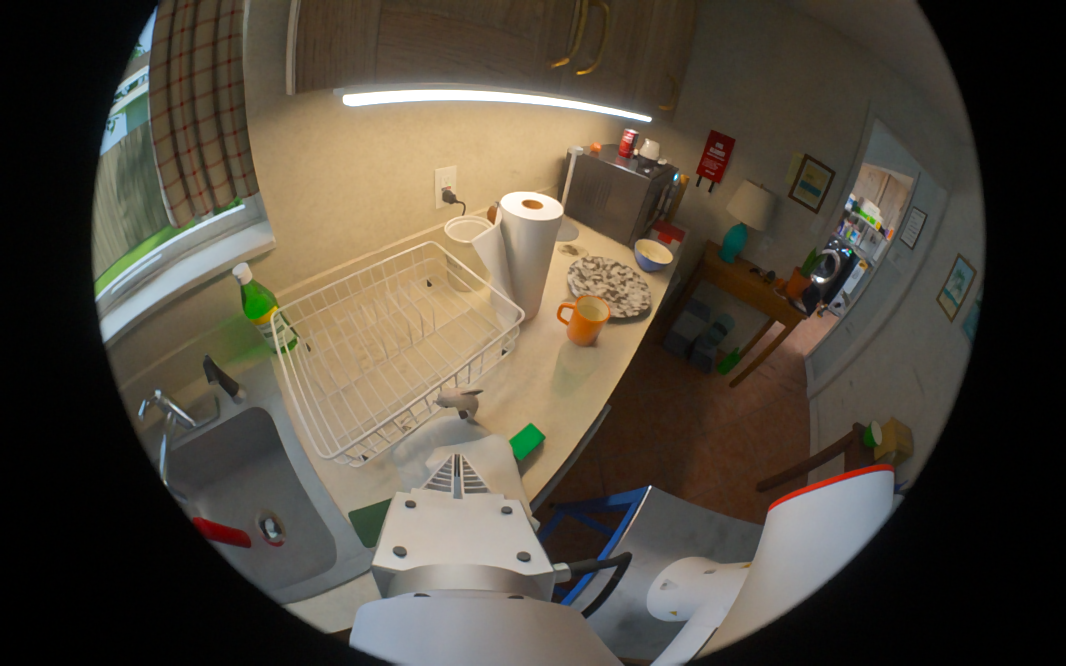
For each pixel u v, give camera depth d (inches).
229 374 9.88
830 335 52.27
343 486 8.53
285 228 14.52
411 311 22.28
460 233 26.69
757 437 40.09
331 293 19.51
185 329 6.83
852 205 81.71
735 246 48.46
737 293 48.17
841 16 14.00
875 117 20.75
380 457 11.23
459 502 3.63
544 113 34.15
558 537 25.55
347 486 8.65
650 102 28.78
